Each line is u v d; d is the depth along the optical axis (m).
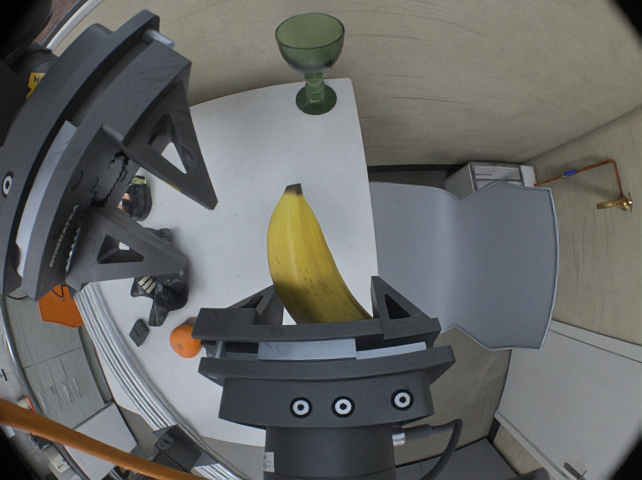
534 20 0.132
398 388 0.067
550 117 0.422
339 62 0.355
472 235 0.557
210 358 0.078
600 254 0.436
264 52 0.307
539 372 0.723
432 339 0.108
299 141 0.363
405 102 0.499
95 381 0.980
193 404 0.347
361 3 0.211
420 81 0.407
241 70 0.342
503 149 0.758
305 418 0.062
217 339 0.088
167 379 0.351
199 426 0.344
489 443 0.891
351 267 0.352
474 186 0.822
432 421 1.028
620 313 0.278
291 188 0.114
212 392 0.348
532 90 0.334
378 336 0.084
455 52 0.294
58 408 0.429
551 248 0.302
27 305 0.504
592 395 0.285
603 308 0.386
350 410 0.063
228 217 0.361
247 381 0.074
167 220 0.364
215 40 0.250
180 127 0.058
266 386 0.072
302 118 0.365
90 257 0.053
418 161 0.961
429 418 1.030
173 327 0.355
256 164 0.363
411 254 0.640
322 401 0.067
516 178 0.863
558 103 0.336
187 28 0.204
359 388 0.069
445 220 0.622
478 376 1.034
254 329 0.089
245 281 0.355
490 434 0.965
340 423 0.059
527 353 0.866
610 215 0.370
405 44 0.297
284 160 0.362
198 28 0.212
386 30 0.267
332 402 0.066
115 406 1.024
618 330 0.267
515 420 0.775
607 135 0.299
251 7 0.201
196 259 0.359
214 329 0.090
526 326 0.332
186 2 0.154
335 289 0.126
